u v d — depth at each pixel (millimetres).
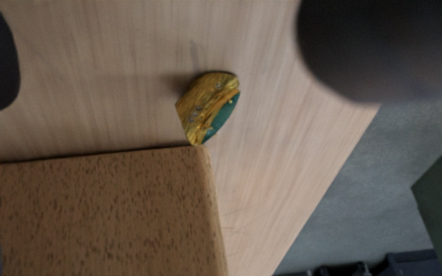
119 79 206
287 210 367
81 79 203
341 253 3237
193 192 239
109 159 250
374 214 2634
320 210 2465
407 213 2697
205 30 187
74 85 206
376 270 3824
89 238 224
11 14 167
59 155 254
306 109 247
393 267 3319
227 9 179
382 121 1752
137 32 183
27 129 229
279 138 269
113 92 213
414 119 1771
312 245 2983
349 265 3557
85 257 218
